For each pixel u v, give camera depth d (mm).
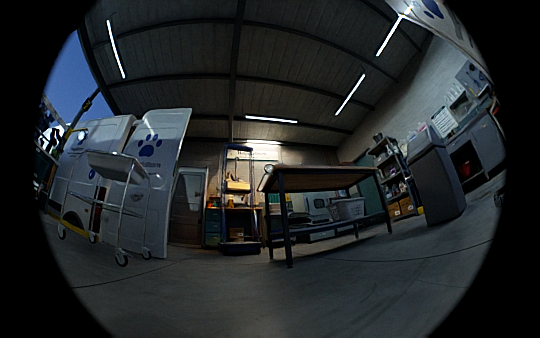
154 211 1142
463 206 446
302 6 1386
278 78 2619
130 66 1666
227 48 1966
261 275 766
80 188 838
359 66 2296
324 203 3069
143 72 1898
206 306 318
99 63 1219
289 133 4199
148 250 814
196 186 3164
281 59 2260
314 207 2976
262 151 4330
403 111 2382
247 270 910
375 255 676
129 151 1359
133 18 931
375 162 2946
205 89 2644
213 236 2515
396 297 190
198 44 1790
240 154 4116
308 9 1425
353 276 478
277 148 4522
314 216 2915
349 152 4364
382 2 1004
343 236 2643
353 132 4170
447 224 464
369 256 704
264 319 264
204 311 281
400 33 1405
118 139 1372
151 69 1913
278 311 309
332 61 2265
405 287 210
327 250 1404
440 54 1062
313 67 2406
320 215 2952
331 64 2331
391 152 2552
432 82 1493
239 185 2425
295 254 1525
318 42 1942
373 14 1271
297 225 1221
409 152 1017
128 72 1750
